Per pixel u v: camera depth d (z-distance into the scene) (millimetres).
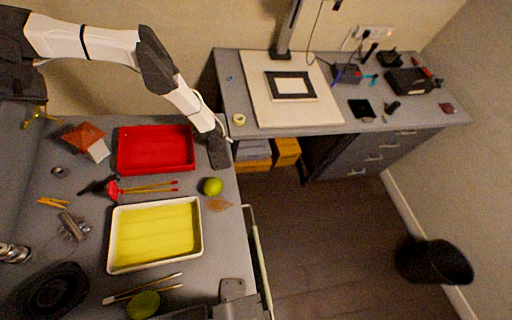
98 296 666
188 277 718
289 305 1547
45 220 732
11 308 636
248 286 735
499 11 1426
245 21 1331
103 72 1435
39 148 832
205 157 926
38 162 810
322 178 1956
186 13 1242
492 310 1571
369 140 1542
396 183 2050
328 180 2067
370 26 1504
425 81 1524
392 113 1391
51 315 602
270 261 1650
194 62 1479
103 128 909
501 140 1428
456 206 1654
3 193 681
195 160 912
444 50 1658
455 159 1631
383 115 1388
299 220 1836
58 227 728
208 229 794
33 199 754
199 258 747
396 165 2034
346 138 1433
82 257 701
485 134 1486
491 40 1451
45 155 824
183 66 1488
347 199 2008
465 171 1588
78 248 710
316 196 1967
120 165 826
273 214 1820
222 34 1365
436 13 1570
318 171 1897
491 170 1476
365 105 1386
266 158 1904
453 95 1618
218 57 1379
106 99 1597
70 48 544
